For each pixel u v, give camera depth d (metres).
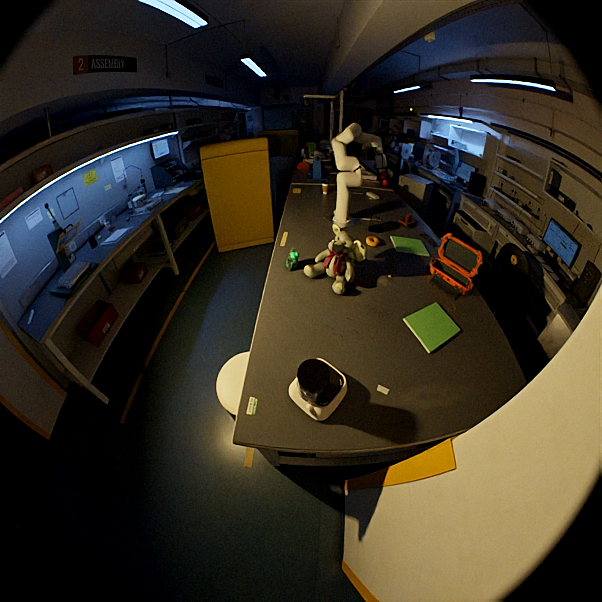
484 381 0.520
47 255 1.047
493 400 0.459
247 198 2.461
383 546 0.313
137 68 1.442
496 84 1.328
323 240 1.223
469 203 2.272
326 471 1.015
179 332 1.816
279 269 1.028
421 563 0.152
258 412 0.546
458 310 0.780
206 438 1.159
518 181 1.657
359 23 0.963
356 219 1.445
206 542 0.654
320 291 0.906
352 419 0.519
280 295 0.895
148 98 4.397
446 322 0.726
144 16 0.809
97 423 1.067
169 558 0.508
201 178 2.755
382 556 0.290
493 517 0.084
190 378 1.484
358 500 0.625
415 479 0.308
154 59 1.645
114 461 0.896
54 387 0.944
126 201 2.060
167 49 1.785
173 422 1.213
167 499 0.812
